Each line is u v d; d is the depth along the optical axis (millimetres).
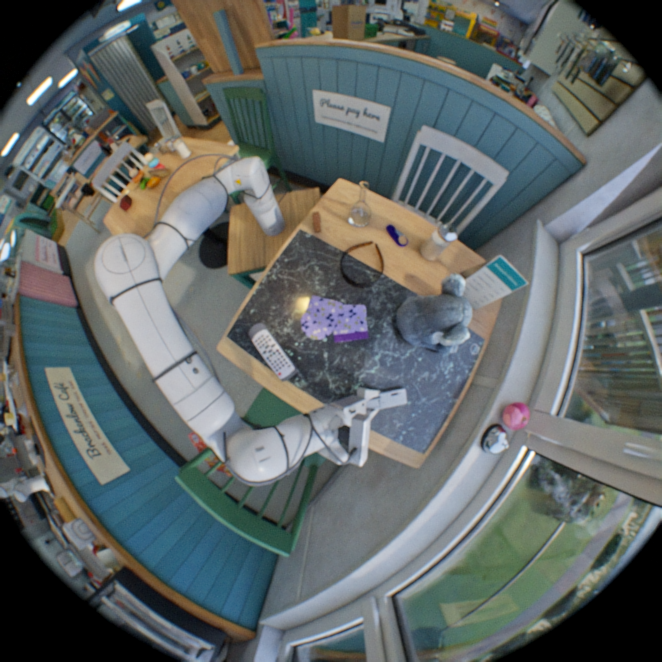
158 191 638
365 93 565
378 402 457
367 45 345
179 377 179
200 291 1309
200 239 1395
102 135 899
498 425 361
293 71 544
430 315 386
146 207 623
